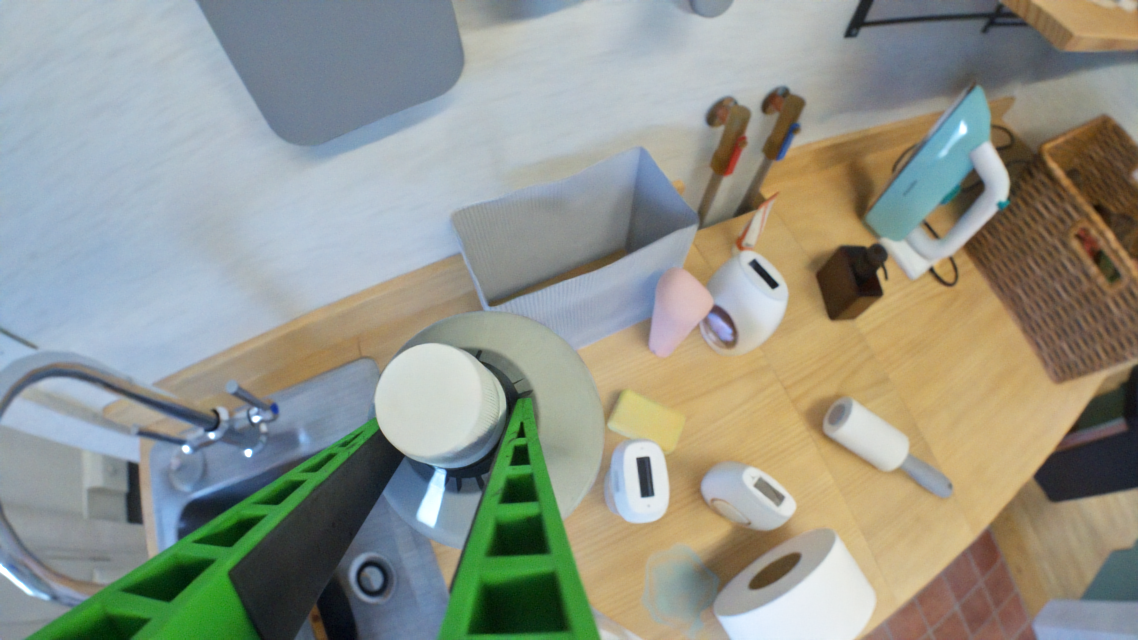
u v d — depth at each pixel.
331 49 0.233
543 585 0.051
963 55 0.574
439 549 0.448
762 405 0.525
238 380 0.512
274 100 0.241
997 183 0.438
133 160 0.242
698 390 0.534
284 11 0.198
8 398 0.169
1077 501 1.233
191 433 0.430
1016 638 1.029
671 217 0.462
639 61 0.393
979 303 0.596
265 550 0.056
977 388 0.531
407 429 0.098
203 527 0.057
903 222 0.583
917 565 0.430
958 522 0.450
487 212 0.434
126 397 0.296
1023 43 0.602
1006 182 0.432
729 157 0.516
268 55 0.215
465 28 0.298
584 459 0.135
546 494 0.070
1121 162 0.540
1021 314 0.561
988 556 1.181
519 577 0.051
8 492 0.743
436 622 0.410
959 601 1.122
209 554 0.050
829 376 0.542
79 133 0.200
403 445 0.096
